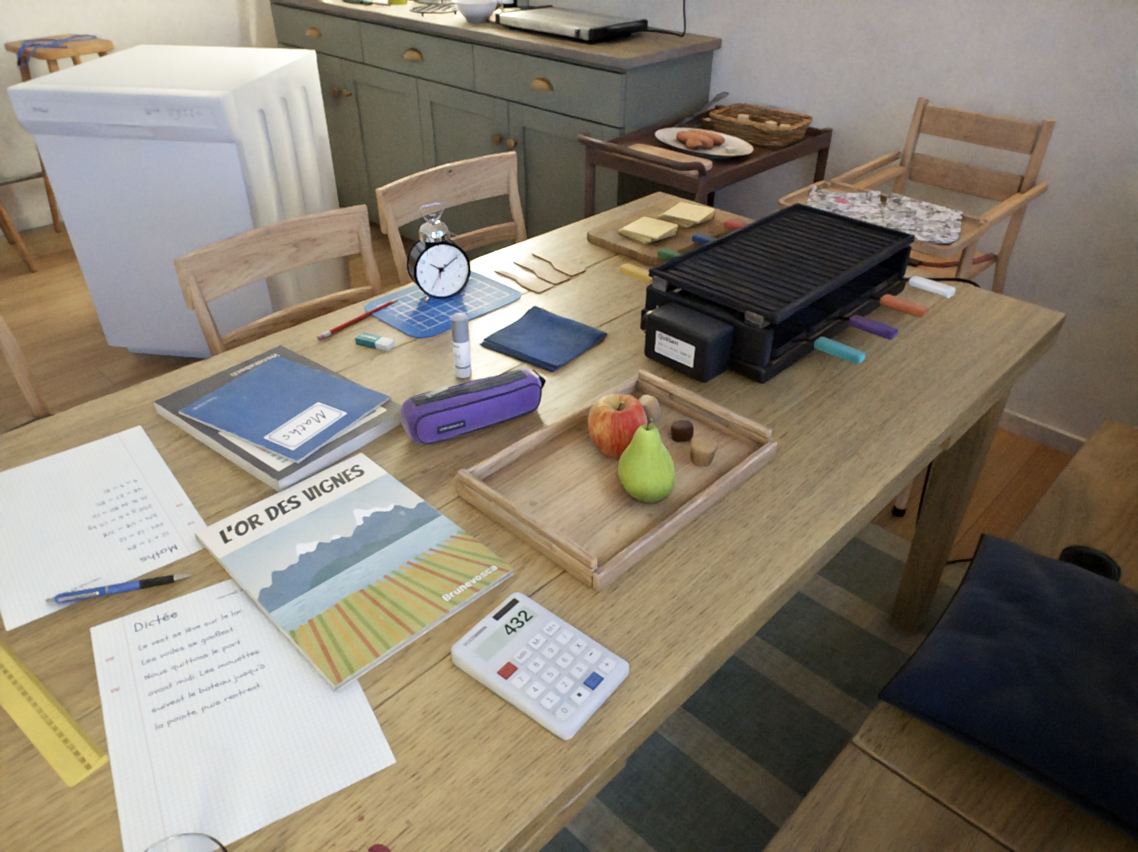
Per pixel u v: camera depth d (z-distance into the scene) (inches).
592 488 39.51
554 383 47.87
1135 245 80.00
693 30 104.08
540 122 105.28
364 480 39.74
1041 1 77.29
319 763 27.66
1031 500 85.69
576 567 34.56
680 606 33.60
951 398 46.75
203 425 42.78
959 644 41.62
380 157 134.34
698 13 102.63
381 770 27.49
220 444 41.40
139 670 30.79
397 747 28.21
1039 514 56.01
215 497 39.19
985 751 39.20
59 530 37.19
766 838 55.74
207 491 39.55
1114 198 79.63
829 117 96.27
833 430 44.06
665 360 48.20
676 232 64.97
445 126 119.45
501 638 31.23
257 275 63.55
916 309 49.72
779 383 48.00
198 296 59.27
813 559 36.54
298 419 43.00
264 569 34.72
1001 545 48.63
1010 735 38.19
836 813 38.34
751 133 93.46
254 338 63.77
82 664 31.04
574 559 34.38
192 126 86.79
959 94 85.50
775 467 41.34
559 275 59.95
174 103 85.61
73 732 28.49
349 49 127.67
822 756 60.87
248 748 28.12
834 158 97.90
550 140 105.77
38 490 39.52
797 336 48.22
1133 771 35.85
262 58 100.60
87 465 41.15
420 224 133.58
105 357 109.25
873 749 41.12
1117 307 83.29
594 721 29.10
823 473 40.96
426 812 26.29
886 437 43.55
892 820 38.08
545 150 107.14
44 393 101.84
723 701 64.81
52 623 32.69
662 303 49.90
